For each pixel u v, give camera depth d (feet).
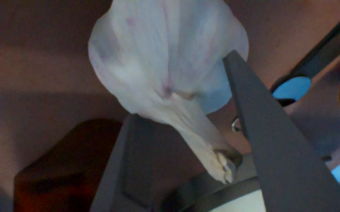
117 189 0.250
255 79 0.225
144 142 0.312
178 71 0.282
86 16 0.364
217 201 0.819
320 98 0.717
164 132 0.629
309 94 0.683
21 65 0.391
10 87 0.415
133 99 0.299
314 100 0.715
